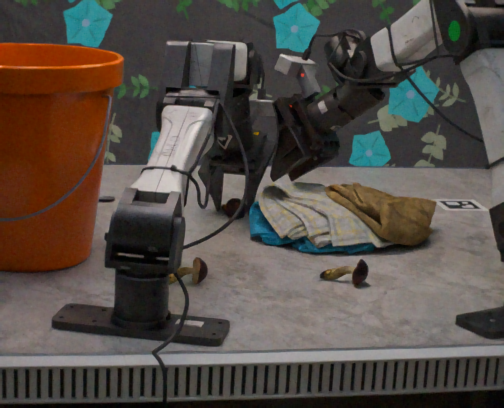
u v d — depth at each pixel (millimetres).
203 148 1544
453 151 2480
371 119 2430
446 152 2478
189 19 2312
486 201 2217
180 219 1443
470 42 1581
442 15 1623
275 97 2381
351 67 1839
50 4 2254
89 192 1673
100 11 2276
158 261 1460
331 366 1412
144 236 1429
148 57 2314
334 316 1549
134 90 2323
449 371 1441
